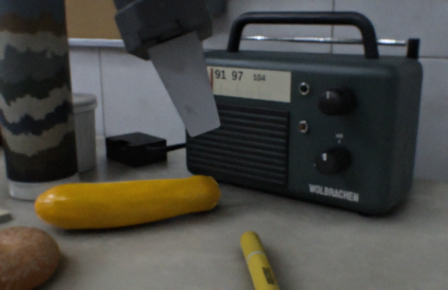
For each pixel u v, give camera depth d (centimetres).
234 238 47.0
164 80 32.6
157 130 87.4
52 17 52.9
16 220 51.0
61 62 54.7
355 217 51.9
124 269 41.3
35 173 55.4
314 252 44.3
